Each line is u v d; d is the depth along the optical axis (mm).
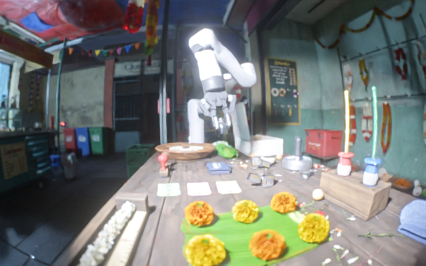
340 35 1884
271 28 2421
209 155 983
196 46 594
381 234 156
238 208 295
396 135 1194
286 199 305
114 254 182
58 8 1476
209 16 2534
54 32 2065
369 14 1220
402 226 131
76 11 1601
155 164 779
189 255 179
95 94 4687
